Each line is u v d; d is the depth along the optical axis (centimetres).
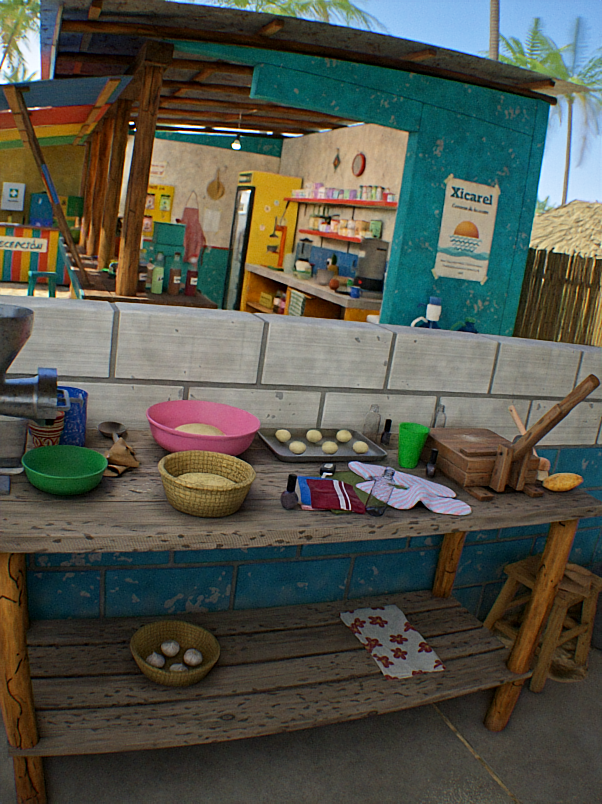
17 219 1095.0
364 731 176.1
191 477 132.4
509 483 160.1
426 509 143.1
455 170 377.0
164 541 115.3
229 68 388.7
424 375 199.1
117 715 137.7
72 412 141.9
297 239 748.2
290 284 603.8
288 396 183.9
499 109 376.5
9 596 110.6
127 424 168.7
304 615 192.6
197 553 187.3
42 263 969.3
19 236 944.1
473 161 379.9
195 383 173.1
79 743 126.1
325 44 347.0
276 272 650.9
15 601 111.6
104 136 512.4
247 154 791.6
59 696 139.6
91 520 115.1
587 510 157.3
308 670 166.5
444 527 139.4
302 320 186.4
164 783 145.6
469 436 173.3
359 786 153.9
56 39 273.3
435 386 201.8
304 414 187.4
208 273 817.1
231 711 146.2
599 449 240.9
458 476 157.5
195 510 122.5
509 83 397.2
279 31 322.0
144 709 141.6
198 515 123.1
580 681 207.0
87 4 270.4
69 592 175.4
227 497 122.3
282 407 184.1
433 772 161.0
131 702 143.2
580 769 162.6
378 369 192.4
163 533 115.1
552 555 164.6
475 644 186.9
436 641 186.7
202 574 189.7
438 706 190.4
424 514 140.2
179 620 180.2
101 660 156.3
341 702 155.0
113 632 168.9
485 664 176.9
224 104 543.1
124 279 325.6
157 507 125.0
